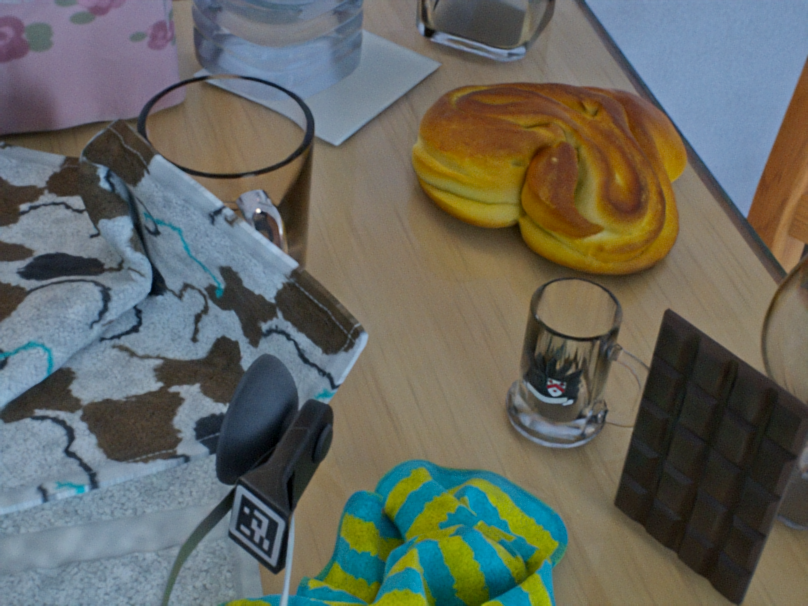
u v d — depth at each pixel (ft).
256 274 2.047
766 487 1.742
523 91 2.503
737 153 5.457
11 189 2.445
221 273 2.097
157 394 2.099
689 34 4.964
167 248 2.160
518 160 2.397
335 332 2.005
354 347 1.987
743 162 5.502
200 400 2.088
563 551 1.948
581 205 2.358
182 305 2.232
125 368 2.146
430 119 2.472
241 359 2.159
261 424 1.262
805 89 3.038
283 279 2.024
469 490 1.953
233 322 2.161
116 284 2.185
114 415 2.056
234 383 2.124
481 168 2.393
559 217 2.318
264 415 1.264
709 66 5.098
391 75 2.798
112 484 1.977
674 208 2.433
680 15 4.892
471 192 2.407
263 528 1.219
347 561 1.870
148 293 2.265
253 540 1.235
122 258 2.279
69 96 2.550
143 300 2.258
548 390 2.010
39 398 2.087
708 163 5.447
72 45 2.486
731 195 5.614
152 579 1.865
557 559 1.937
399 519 1.903
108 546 1.901
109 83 2.562
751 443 1.739
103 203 2.186
